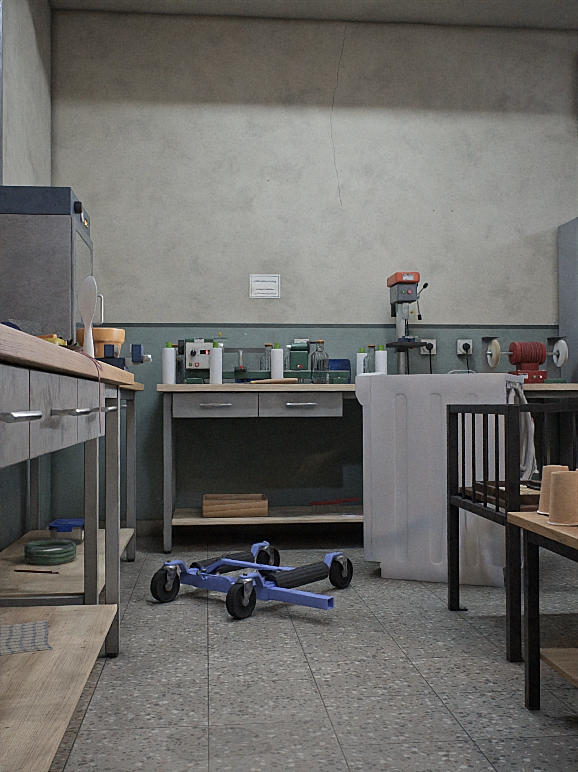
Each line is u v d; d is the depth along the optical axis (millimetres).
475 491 2824
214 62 4865
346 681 2286
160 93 4831
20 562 3166
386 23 4969
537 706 2069
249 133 4878
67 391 1481
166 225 4821
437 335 4967
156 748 1849
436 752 1822
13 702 1688
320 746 1856
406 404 3595
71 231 2888
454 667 2402
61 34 4781
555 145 5059
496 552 3438
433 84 4991
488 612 3023
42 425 1255
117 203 4796
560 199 5056
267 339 4868
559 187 5057
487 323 4999
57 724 1572
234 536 4751
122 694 2192
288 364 4508
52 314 2625
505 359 5006
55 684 1795
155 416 4797
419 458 3567
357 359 4798
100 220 4785
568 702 2120
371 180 4944
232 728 1961
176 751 1833
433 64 4993
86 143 4785
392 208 4954
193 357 4352
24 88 4062
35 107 4322
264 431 4857
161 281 4813
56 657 1985
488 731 1936
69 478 4744
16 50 3892
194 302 4830
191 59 4852
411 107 4975
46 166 4616
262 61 4892
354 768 1744
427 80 4988
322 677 2320
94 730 1952
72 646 2074
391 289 4754
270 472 4856
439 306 4972
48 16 4686
